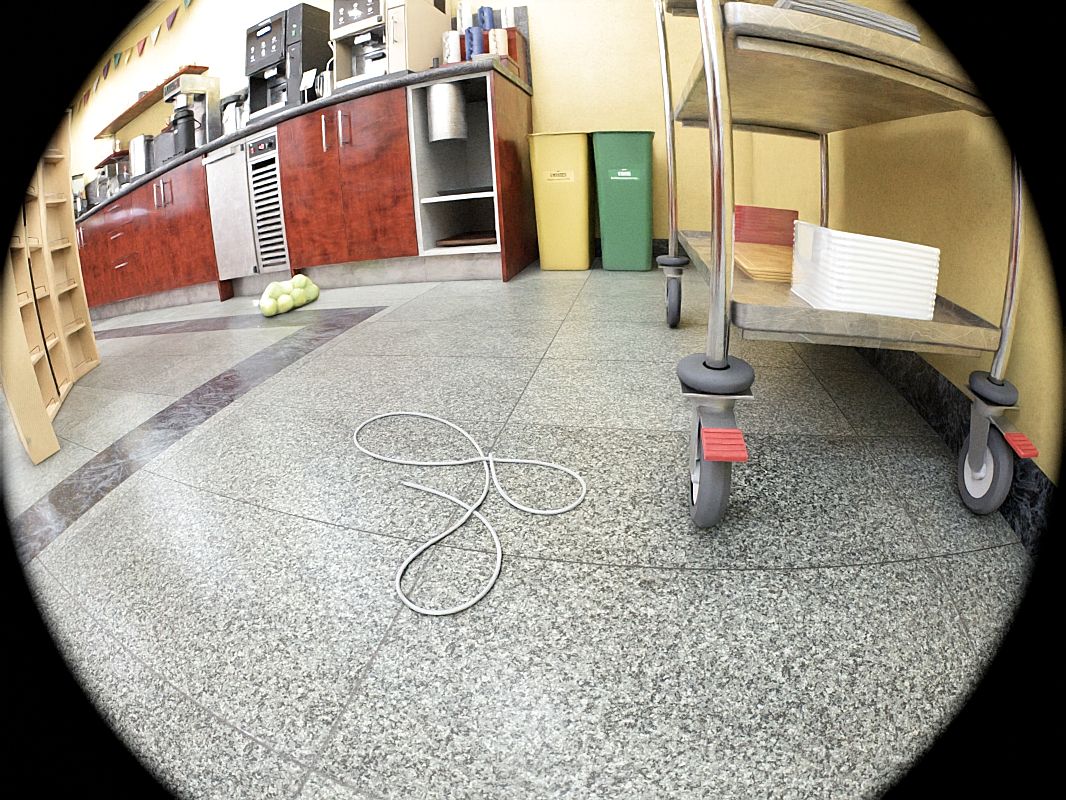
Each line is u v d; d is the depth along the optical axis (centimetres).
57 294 111.7
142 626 35.5
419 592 45.2
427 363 107.1
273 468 67.9
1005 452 36.2
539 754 28.3
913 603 33.8
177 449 73.8
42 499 54.1
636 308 140.8
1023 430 37.5
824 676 30.0
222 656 34.6
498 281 190.0
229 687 31.4
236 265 214.8
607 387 89.4
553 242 200.1
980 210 44.7
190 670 32.0
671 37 182.6
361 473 66.4
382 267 203.3
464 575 47.5
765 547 46.9
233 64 228.6
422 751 28.5
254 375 108.6
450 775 26.5
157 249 224.1
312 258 202.5
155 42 225.9
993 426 39.6
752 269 64.5
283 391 97.3
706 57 36.4
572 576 46.6
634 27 184.5
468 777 26.4
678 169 211.3
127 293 246.4
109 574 41.6
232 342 141.4
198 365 121.6
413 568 48.6
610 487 60.6
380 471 66.8
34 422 65.2
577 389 89.3
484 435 75.3
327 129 175.6
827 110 64.1
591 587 45.0
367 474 66.1
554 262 203.9
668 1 84.6
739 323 46.5
